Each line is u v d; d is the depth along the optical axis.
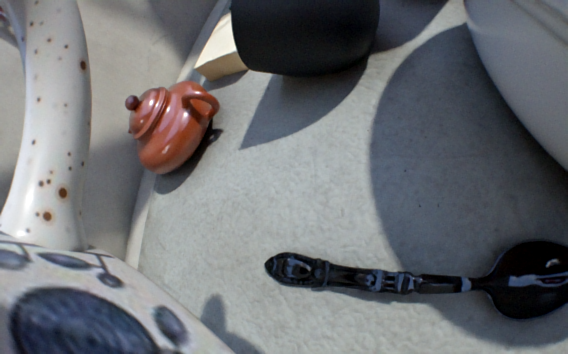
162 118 0.202
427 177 0.118
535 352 0.052
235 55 0.222
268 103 0.205
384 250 0.119
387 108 0.144
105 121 0.255
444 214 0.107
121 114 0.275
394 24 0.162
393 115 0.141
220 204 0.195
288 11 0.112
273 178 0.175
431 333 0.090
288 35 0.124
